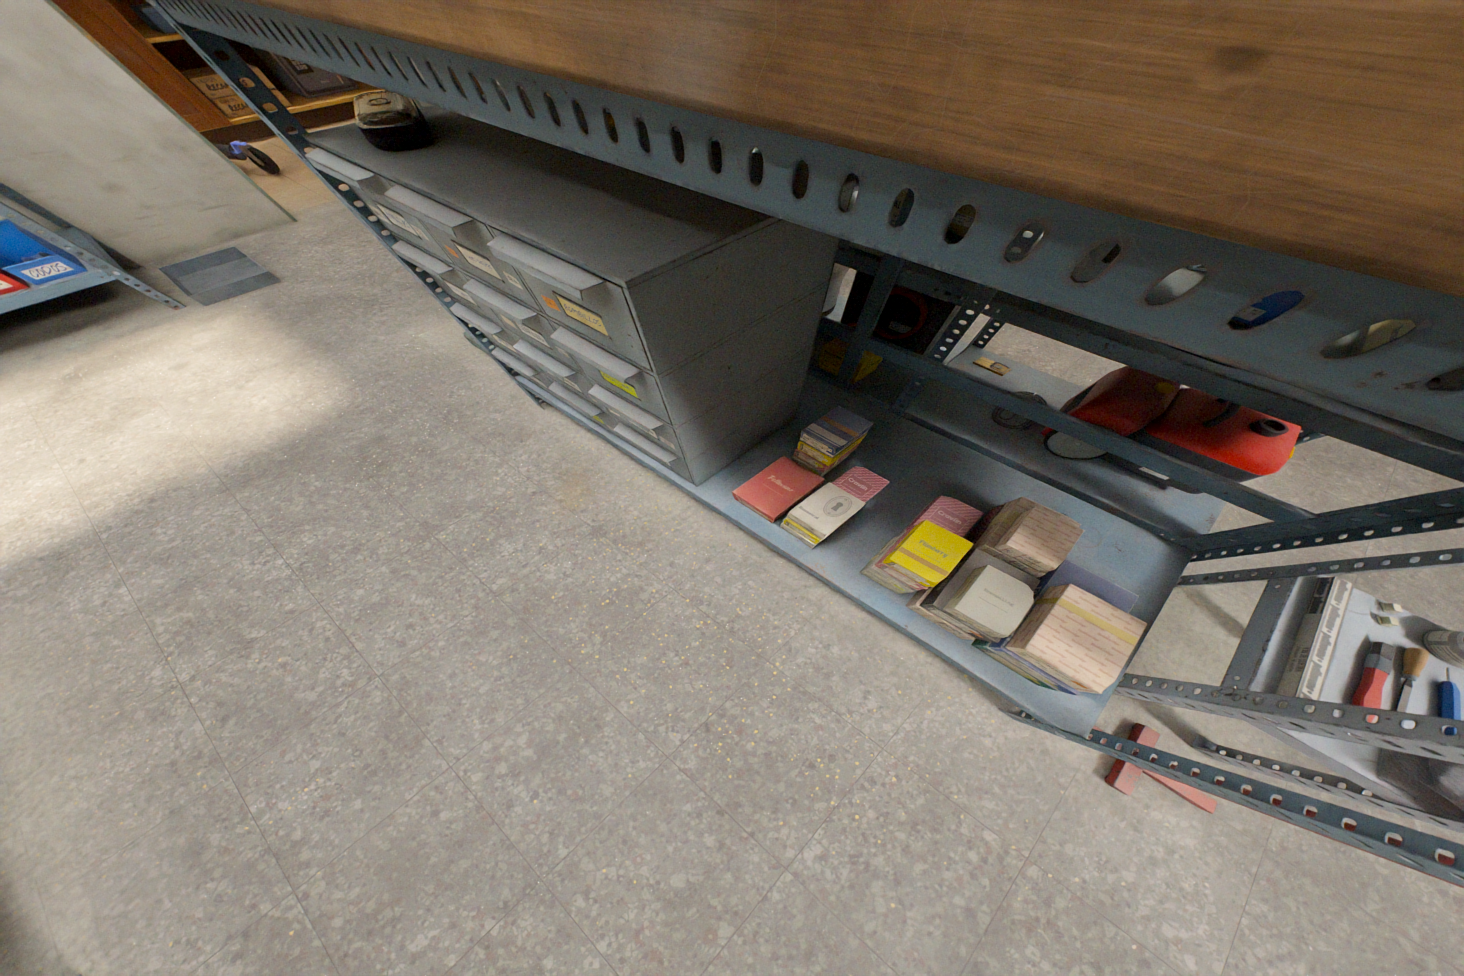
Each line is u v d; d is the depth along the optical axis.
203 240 1.664
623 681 0.776
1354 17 0.058
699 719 0.740
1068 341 0.629
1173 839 0.644
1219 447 0.719
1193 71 0.070
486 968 0.575
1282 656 0.555
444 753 0.715
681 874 0.627
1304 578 0.614
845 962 0.575
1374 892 0.609
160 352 1.318
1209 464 0.749
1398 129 0.063
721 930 0.594
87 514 0.988
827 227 0.162
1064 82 0.079
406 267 0.702
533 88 0.196
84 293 1.507
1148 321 0.124
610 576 0.890
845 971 0.571
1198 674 0.773
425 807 0.674
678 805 0.673
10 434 1.132
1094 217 0.112
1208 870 0.624
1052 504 0.806
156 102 1.377
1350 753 0.494
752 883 0.621
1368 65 0.060
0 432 1.136
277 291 1.503
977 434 0.955
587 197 0.410
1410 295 0.090
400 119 0.458
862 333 0.829
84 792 0.690
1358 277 0.093
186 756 0.716
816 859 0.635
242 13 0.311
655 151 0.183
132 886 0.625
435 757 0.712
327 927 0.599
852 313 1.075
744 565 0.901
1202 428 0.730
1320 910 0.599
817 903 0.608
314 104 2.369
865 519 0.792
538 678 0.780
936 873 0.625
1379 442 0.505
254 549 0.933
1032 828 0.653
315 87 2.414
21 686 0.780
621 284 0.334
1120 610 0.563
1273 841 0.642
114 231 1.509
